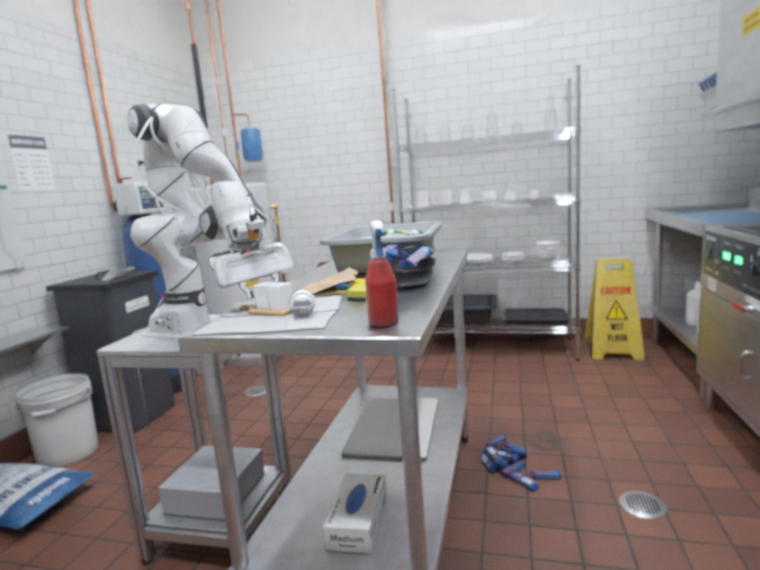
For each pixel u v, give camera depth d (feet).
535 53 10.401
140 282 8.557
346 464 5.485
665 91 9.961
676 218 8.512
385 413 6.540
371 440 5.876
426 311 3.775
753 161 9.837
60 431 7.390
